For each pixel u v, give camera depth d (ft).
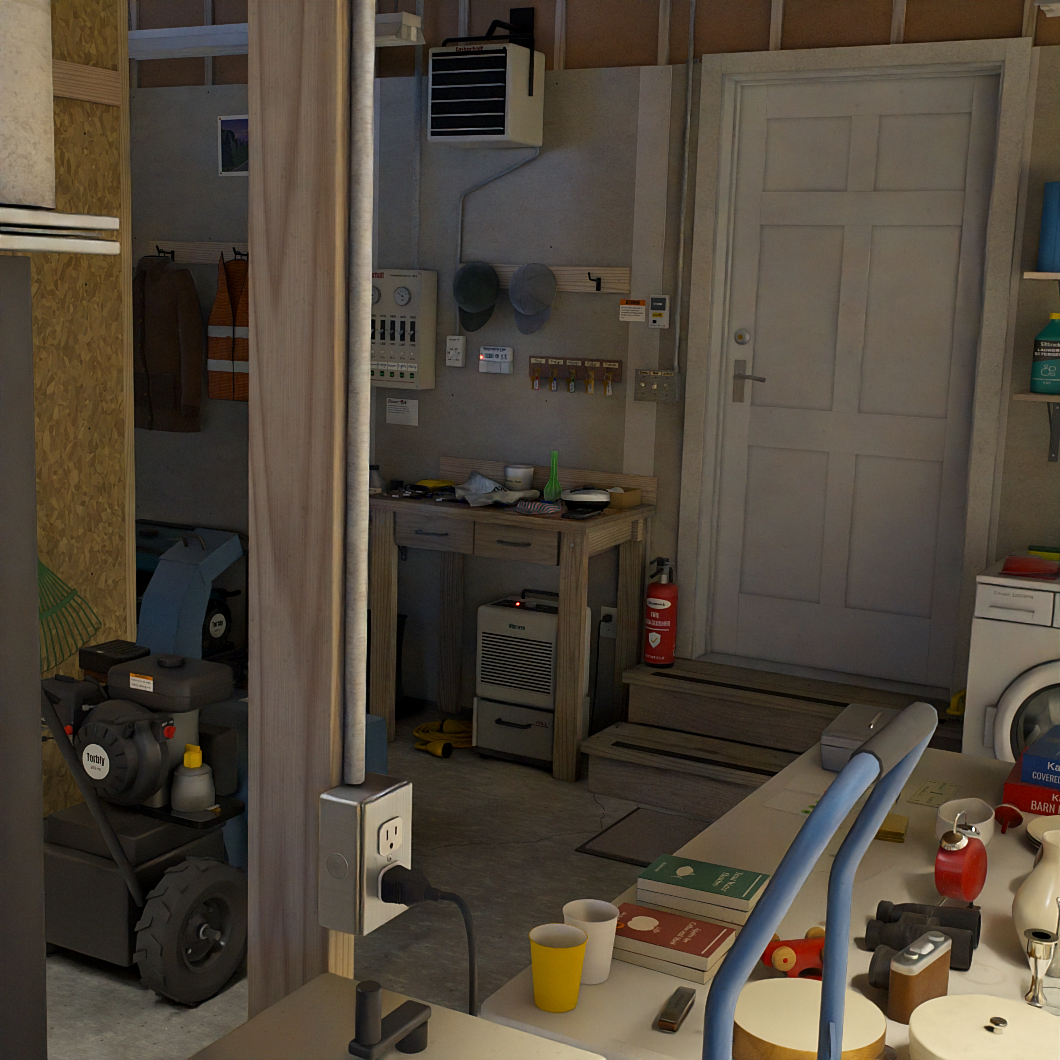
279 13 3.866
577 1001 6.551
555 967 6.377
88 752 11.504
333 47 3.799
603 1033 6.280
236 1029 3.671
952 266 16.181
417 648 19.741
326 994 3.857
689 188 17.067
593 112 17.525
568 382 17.990
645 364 17.613
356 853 4.027
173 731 11.468
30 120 2.953
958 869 7.514
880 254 16.540
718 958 6.855
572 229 17.851
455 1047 3.612
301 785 4.165
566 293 18.000
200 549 12.544
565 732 16.843
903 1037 6.335
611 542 17.225
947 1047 5.677
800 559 17.447
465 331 18.756
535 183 18.012
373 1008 3.399
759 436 17.450
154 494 21.653
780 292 17.150
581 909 6.856
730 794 15.717
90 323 13.363
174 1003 11.494
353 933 4.067
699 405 17.306
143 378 20.758
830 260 16.820
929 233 16.254
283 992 4.296
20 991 3.252
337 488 3.992
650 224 17.355
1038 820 8.732
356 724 4.097
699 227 17.027
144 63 20.782
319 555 4.030
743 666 17.527
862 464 16.942
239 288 20.114
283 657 4.137
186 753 11.725
